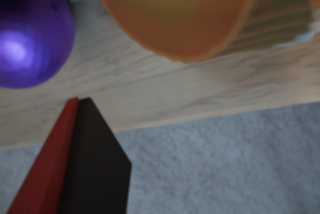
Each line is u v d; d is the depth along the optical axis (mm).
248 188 1158
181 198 1094
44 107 364
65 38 276
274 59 233
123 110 315
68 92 338
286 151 1199
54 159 104
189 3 149
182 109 285
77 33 301
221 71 255
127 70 293
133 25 166
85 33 297
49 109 362
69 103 115
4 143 428
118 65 296
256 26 145
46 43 270
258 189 1167
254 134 1167
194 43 153
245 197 1155
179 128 1103
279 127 1192
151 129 1079
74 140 109
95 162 111
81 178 105
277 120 1190
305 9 148
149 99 296
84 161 107
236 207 1146
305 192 1221
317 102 1240
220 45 148
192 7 149
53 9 272
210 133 1127
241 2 139
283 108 1198
